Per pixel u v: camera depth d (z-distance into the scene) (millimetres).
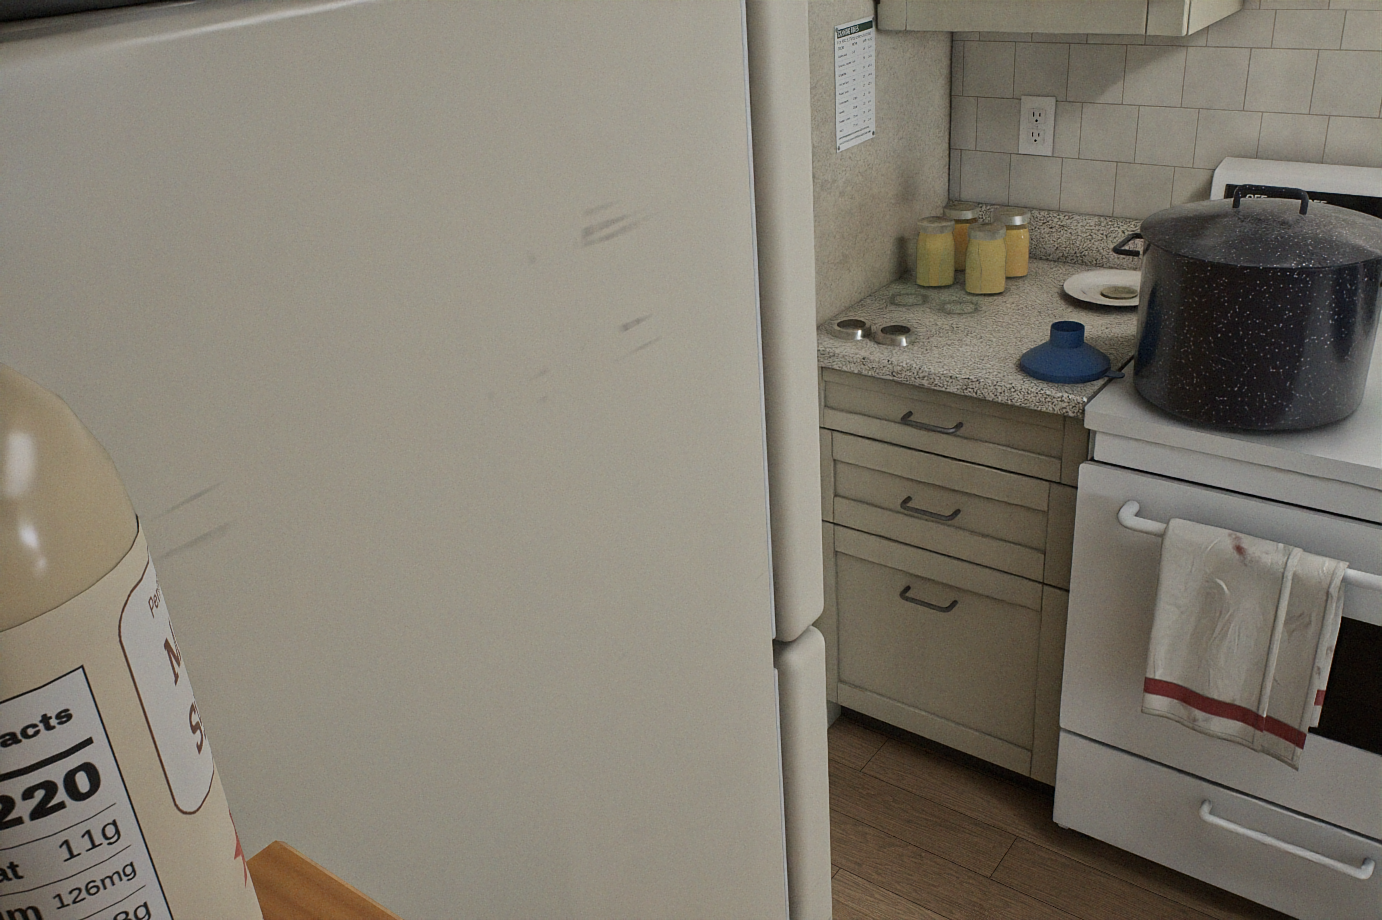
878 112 2281
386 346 527
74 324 417
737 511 788
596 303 632
